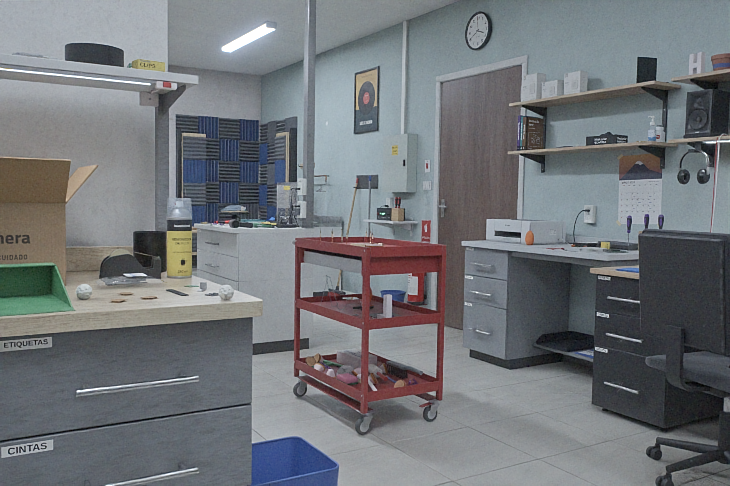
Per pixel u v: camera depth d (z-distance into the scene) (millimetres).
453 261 5623
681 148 3840
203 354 1233
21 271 1231
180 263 1561
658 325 2594
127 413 1169
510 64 4986
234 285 4509
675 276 2489
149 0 1759
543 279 4391
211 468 1255
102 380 1143
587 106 4403
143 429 1185
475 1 5323
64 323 1080
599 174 4331
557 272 4455
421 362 4457
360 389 3182
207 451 1249
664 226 3941
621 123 4181
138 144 1768
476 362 4482
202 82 8638
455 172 5579
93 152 1712
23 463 1088
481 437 3063
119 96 1736
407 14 5931
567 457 2841
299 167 8095
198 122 8624
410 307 3467
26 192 1336
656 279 2581
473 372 4220
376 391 3056
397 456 2817
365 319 2999
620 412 3336
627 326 3291
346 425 3191
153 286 1421
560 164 4608
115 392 1156
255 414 3331
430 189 5859
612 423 3290
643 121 4048
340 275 6857
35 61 1381
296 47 7312
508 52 5018
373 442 2974
